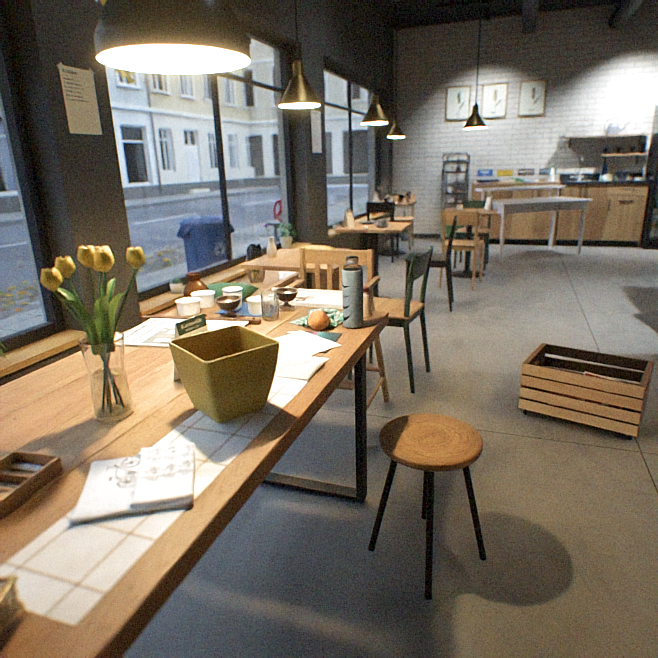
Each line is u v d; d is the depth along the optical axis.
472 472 2.220
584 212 6.845
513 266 6.416
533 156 7.990
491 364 3.379
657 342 3.684
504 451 2.372
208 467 0.975
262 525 1.932
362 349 1.635
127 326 2.910
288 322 1.859
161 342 1.663
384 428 1.684
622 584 1.618
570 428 2.555
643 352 3.506
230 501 0.885
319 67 5.321
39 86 2.308
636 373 2.621
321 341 1.640
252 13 3.958
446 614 1.530
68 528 0.821
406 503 2.031
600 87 7.440
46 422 1.172
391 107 8.358
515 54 7.673
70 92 2.424
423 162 8.565
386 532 1.876
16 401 1.283
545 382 2.553
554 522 1.901
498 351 3.603
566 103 7.638
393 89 8.388
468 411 2.758
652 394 2.890
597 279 5.612
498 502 2.021
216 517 0.844
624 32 7.160
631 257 6.757
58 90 2.362
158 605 0.711
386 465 2.290
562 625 1.482
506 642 1.436
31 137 2.406
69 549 0.775
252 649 1.437
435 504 2.020
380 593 1.611
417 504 2.024
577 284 5.420
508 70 7.765
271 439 1.070
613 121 7.508
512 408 2.777
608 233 7.494
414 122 8.427
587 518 1.917
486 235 6.135
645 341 3.711
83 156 2.526
